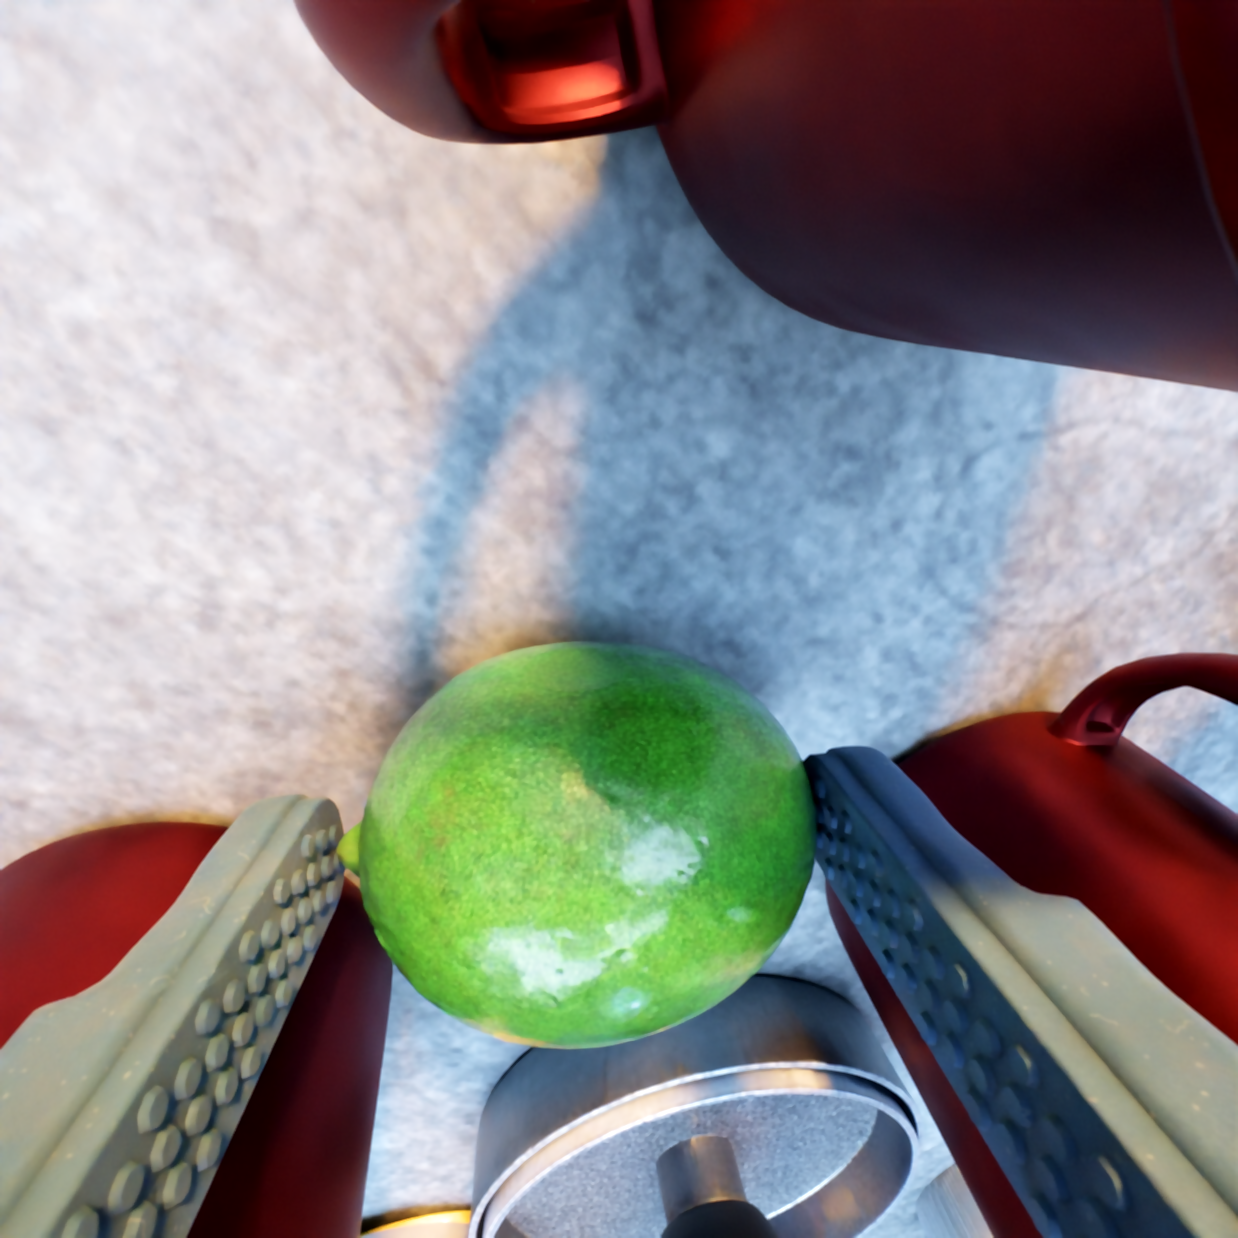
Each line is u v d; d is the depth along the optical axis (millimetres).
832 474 107
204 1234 72
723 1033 148
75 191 76
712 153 65
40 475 89
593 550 107
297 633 105
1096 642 133
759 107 52
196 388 87
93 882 100
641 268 89
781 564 113
